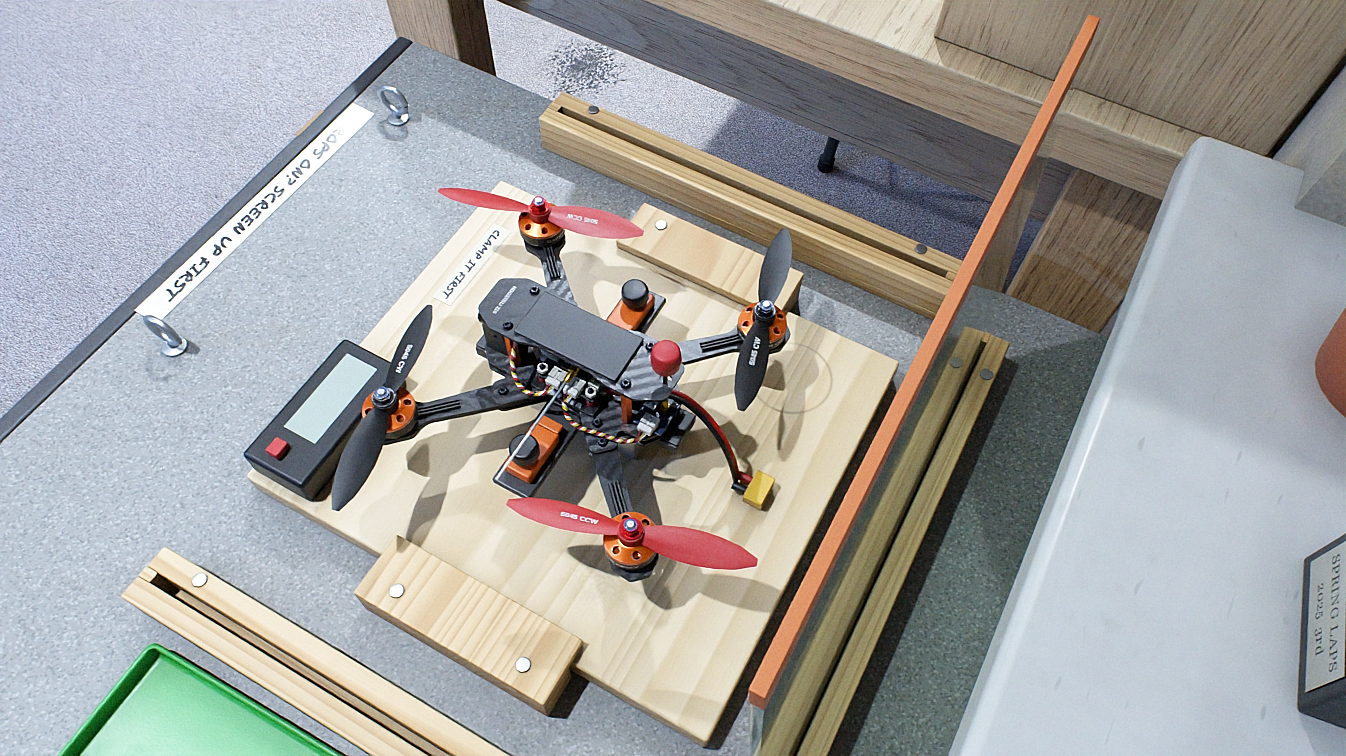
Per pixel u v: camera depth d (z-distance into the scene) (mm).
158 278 662
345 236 684
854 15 604
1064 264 682
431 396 598
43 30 1869
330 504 561
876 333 654
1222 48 516
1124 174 579
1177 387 412
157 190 1680
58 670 531
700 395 603
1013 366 643
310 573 561
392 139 731
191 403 614
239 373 626
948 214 1696
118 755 506
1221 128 550
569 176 717
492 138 734
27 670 530
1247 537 378
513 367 528
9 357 1506
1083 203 635
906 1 612
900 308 664
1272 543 377
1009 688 347
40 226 1634
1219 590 367
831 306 664
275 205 696
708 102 1820
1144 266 451
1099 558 372
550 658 511
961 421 587
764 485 561
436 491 566
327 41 1876
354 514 558
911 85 605
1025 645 355
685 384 607
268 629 514
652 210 666
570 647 514
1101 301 692
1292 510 384
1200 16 509
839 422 596
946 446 578
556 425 537
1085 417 412
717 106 1815
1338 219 457
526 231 588
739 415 597
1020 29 563
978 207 1706
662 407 530
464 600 526
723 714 526
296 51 1860
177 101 1786
